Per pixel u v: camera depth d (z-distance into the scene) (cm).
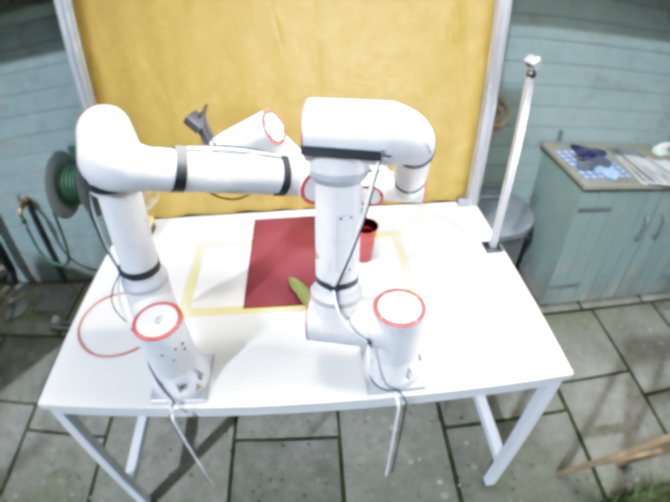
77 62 117.1
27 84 172.7
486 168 218.0
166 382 92.9
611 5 165.1
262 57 128.3
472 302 122.0
